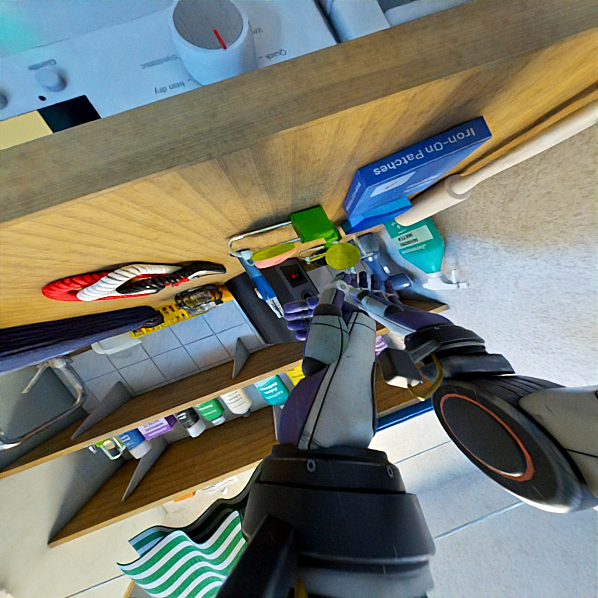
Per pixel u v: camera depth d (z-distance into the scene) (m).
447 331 0.146
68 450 0.465
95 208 0.083
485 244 0.328
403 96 0.083
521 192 0.249
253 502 0.057
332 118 0.081
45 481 0.526
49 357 0.344
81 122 0.120
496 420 0.095
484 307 0.406
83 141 0.074
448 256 0.413
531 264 0.285
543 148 0.167
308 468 0.057
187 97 0.075
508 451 0.088
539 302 0.305
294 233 0.251
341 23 0.128
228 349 0.700
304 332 0.176
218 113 0.077
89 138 0.074
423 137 0.124
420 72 0.080
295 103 0.078
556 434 0.078
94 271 0.147
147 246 0.137
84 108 0.119
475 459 0.104
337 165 0.120
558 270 0.261
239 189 0.108
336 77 0.078
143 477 0.584
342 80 0.079
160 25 0.119
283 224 0.179
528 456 0.083
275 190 0.123
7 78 0.116
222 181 0.096
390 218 0.295
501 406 0.094
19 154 0.073
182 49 0.106
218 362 0.701
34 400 0.591
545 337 0.328
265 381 0.575
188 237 0.147
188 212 0.113
